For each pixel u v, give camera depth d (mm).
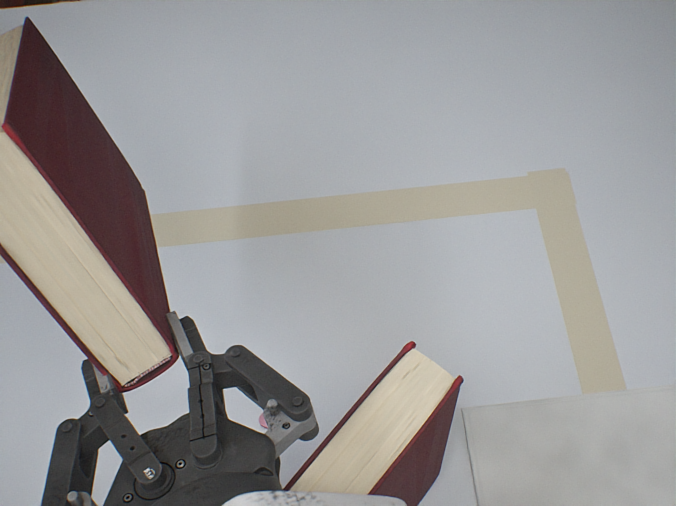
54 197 363
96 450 402
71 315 394
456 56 853
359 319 717
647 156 786
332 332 712
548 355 695
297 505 282
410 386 455
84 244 378
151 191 788
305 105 830
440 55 855
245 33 879
